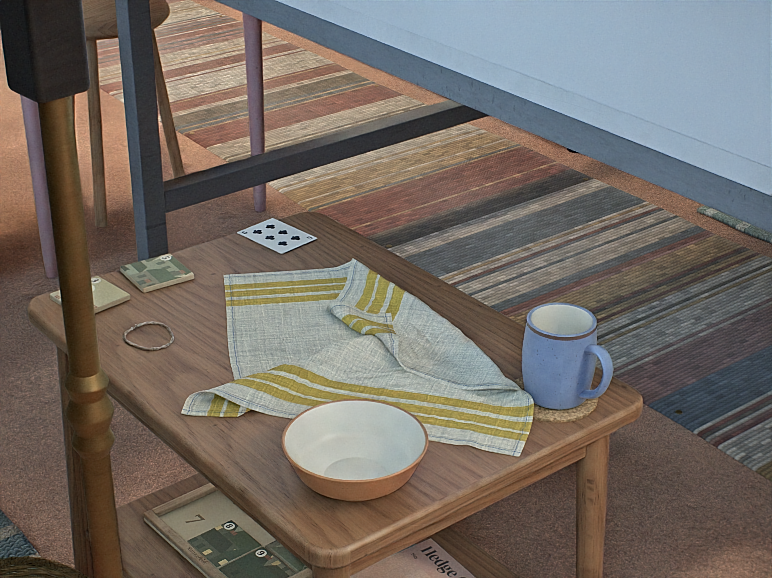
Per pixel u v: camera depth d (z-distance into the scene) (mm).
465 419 1487
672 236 3076
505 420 1486
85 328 1179
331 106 3782
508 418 1489
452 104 3179
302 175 3361
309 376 1550
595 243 3041
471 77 1819
